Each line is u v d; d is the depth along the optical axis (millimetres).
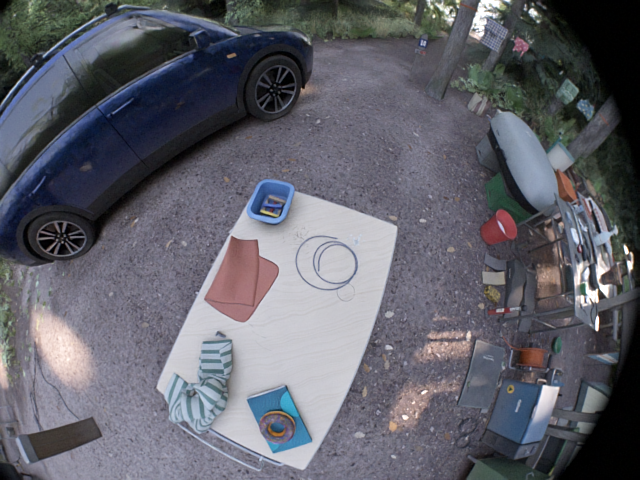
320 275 584
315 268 594
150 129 1218
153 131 1248
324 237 630
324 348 501
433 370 925
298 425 407
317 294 563
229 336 539
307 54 1469
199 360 483
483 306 1014
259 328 541
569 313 496
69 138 822
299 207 683
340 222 645
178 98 1170
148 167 1489
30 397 877
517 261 983
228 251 584
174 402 453
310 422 419
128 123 1061
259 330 539
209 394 396
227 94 1389
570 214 489
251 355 512
